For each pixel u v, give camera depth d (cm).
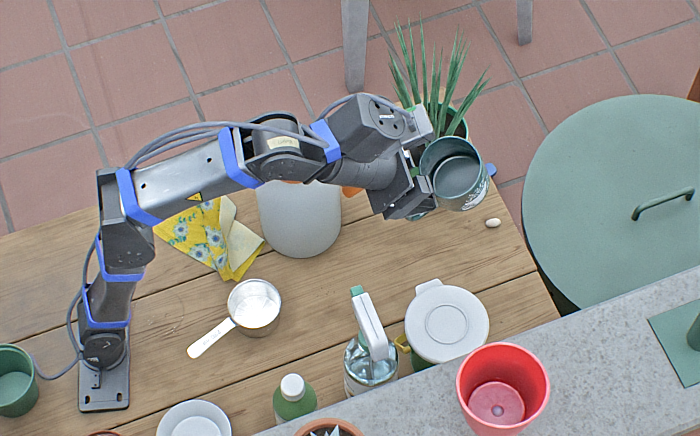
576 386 154.5
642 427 152.1
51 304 193.4
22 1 329.7
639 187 209.7
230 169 144.1
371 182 152.7
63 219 200.2
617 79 317.4
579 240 205.7
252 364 188.6
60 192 303.2
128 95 316.0
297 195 181.3
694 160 212.4
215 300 193.5
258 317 191.9
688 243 205.0
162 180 148.1
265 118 144.9
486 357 148.6
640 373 155.3
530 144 308.7
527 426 152.2
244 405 185.6
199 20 326.6
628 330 157.9
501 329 191.0
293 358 189.1
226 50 322.1
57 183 304.3
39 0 329.9
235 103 314.7
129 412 185.2
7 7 328.8
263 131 143.7
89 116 313.3
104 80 318.1
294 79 318.1
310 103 314.6
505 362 150.0
